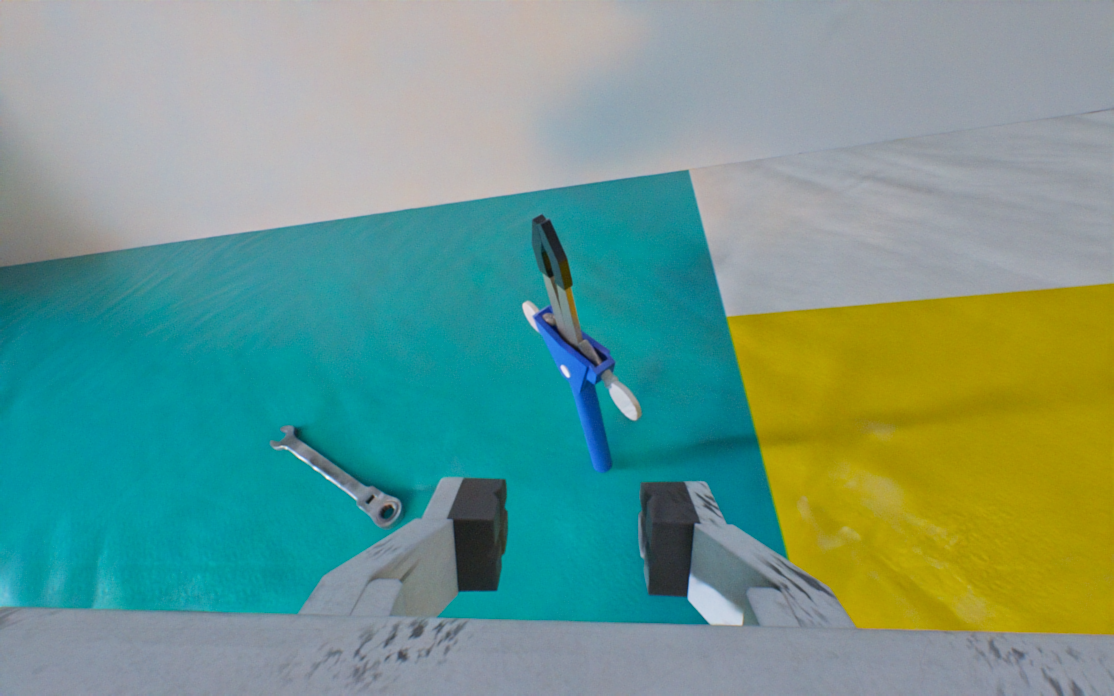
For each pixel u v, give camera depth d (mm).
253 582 302
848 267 393
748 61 462
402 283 499
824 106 488
